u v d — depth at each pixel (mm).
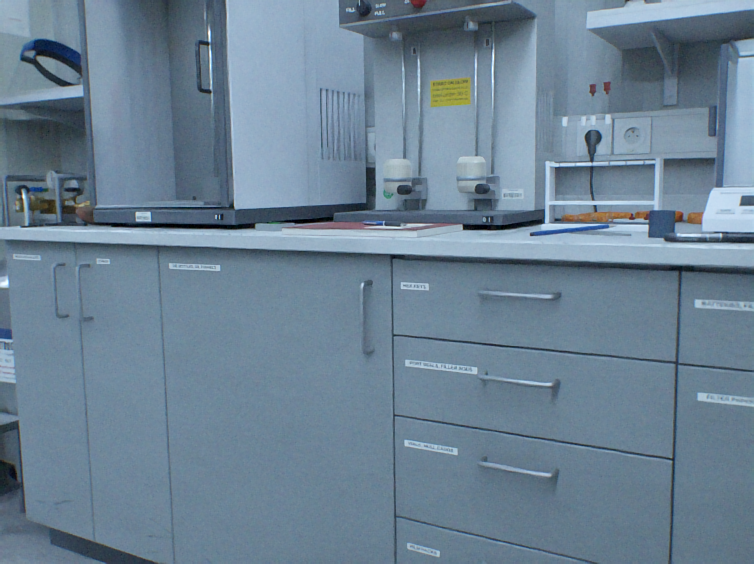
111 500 1861
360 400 1451
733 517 1133
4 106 2553
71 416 1902
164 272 1678
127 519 1839
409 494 1420
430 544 1409
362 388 1446
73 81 2811
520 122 1629
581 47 1867
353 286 1429
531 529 1302
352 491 1486
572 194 1921
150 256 1694
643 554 1209
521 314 1266
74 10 2764
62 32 2811
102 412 1840
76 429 1898
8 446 2390
